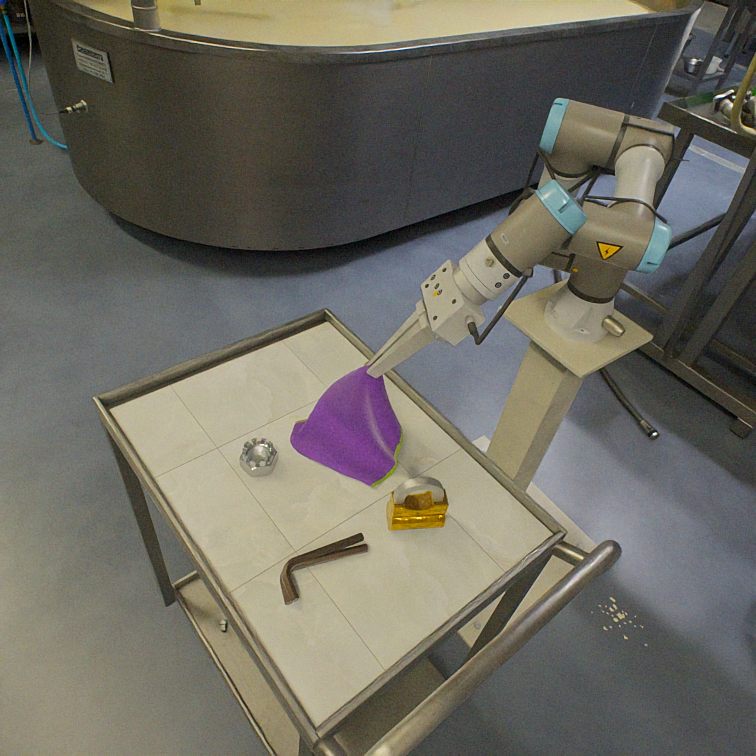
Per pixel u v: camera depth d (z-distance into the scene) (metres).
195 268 2.456
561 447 2.011
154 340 2.130
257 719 1.196
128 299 2.268
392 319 2.381
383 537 0.786
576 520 1.810
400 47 2.024
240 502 0.797
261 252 2.594
